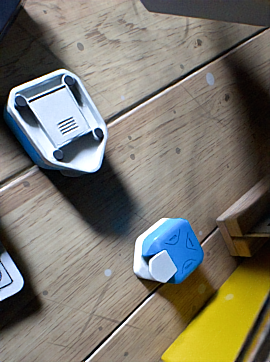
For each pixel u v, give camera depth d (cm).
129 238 30.7
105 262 29.3
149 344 33.7
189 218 35.4
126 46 28.3
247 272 39.6
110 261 29.6
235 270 41.3
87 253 28.1
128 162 29.7
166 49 31.1
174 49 31.7
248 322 32.5
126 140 29.3
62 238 26.5
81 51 25.9
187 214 35.2
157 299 33.7
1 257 22.6
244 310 34.2
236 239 38.1
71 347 28.1
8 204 23.6
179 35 31.9
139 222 31.2
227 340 31.9
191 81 33.5
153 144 31.3
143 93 30.0
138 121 29.9
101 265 29.1
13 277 23.2
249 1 20.8
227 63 36.6
